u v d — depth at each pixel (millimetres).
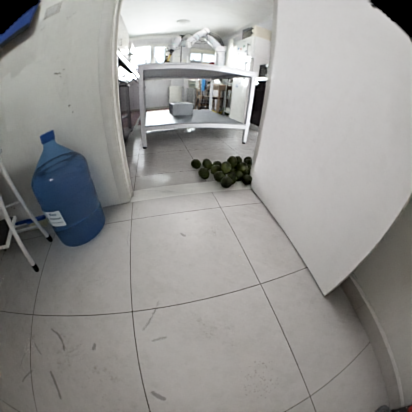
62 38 189
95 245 661
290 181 677
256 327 472
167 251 670
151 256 647
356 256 394
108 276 565
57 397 207
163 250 672
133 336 428
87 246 652
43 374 244
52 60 248
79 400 233
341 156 397
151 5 1022
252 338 447
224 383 348
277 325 474
